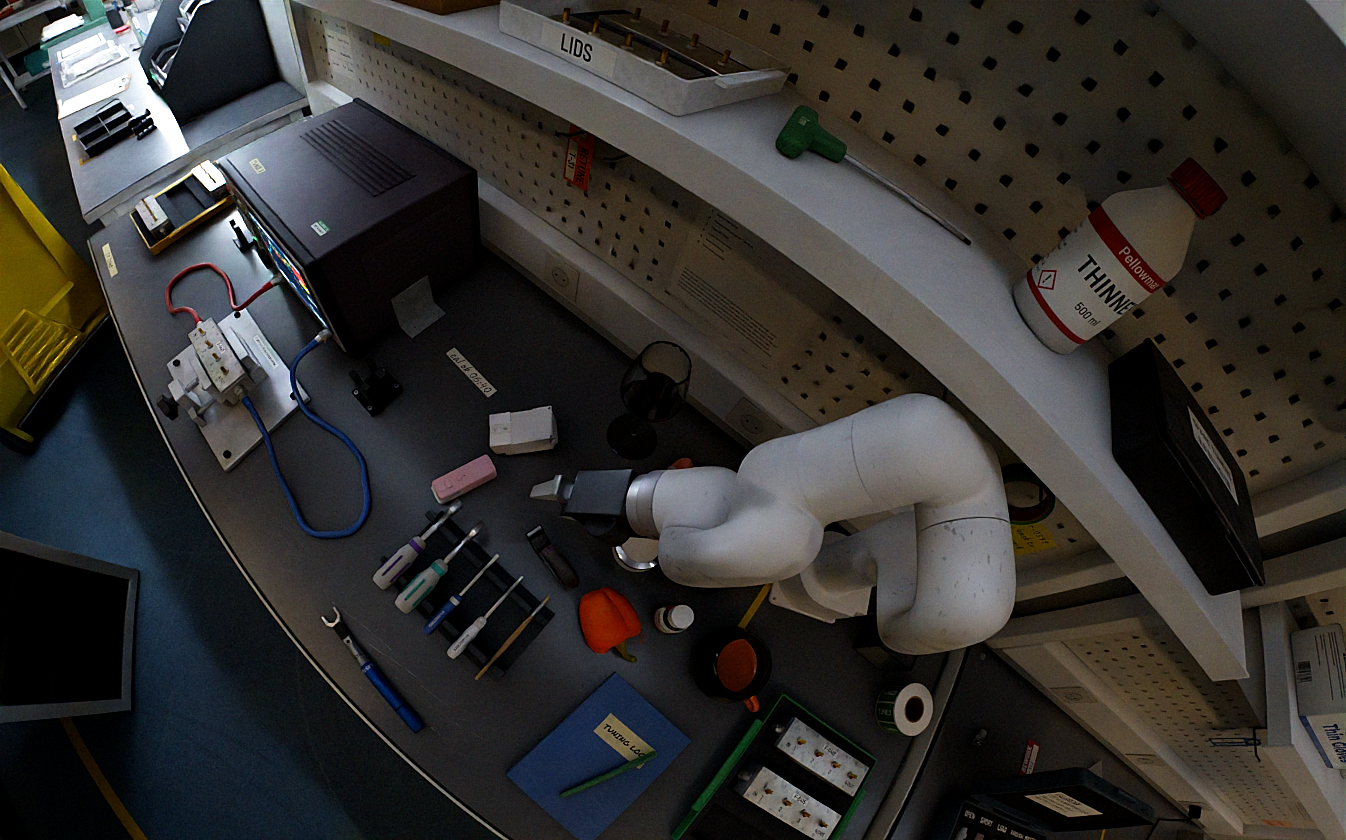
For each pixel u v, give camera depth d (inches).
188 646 36.61
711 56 13.29
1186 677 17.90
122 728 28.46
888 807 22.53
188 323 24.16
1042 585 21.46
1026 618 26.02
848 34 12.27
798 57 13.93
